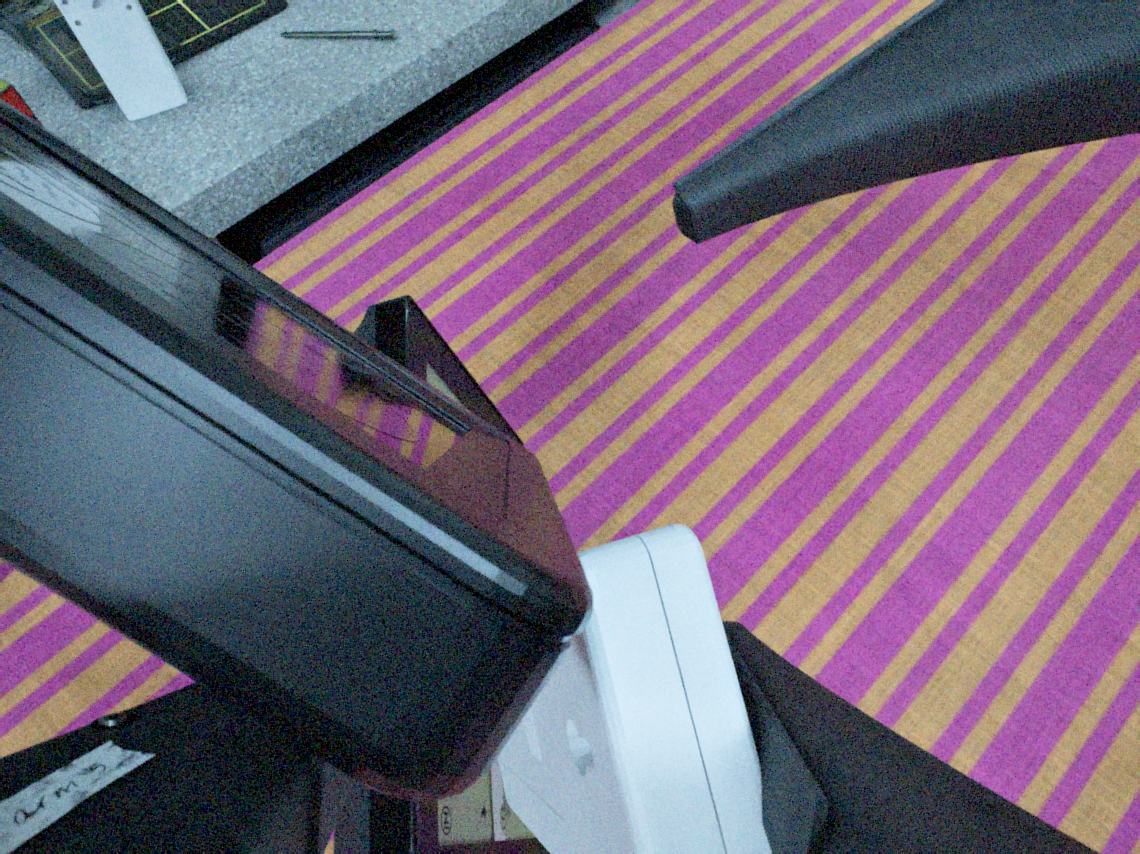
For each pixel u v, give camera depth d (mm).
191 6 621
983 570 355
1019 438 385
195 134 555
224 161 541
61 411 54
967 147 90
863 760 84
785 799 86
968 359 408
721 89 513
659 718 94
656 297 434
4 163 105
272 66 587
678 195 93
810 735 90
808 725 92
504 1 615
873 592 352
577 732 115
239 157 542
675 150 488
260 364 64
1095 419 389
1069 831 305
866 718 95
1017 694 329
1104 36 80
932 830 72
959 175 469
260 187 561
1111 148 475
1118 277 430
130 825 61
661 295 435
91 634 355
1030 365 405
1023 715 325
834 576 356
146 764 69
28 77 591
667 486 380
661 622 97
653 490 379
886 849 69
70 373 54
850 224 454
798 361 411
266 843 66
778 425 394
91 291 54
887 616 347
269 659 55
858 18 542
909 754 87
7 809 61
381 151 741
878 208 459
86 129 561
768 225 456
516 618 57
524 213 467
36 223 60
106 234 103
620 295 436
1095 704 326
